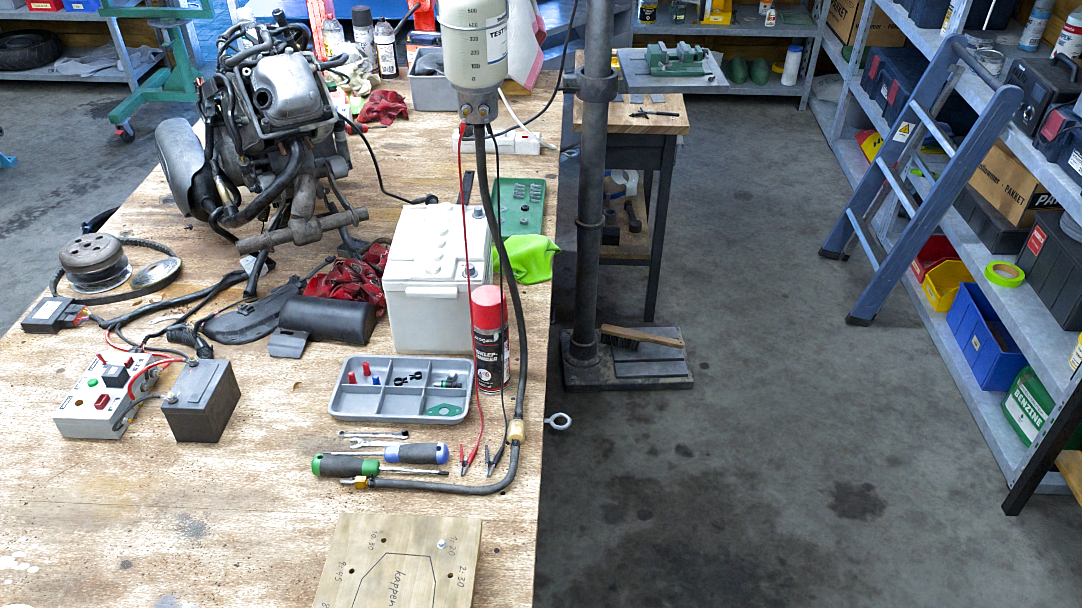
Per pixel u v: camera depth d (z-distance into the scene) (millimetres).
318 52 2656
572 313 2830
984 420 2362
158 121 4061
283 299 1495
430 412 1293
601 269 3045
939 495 2198
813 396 2503
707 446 2336
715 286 2962
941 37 2878
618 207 2845
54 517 1129
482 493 1155
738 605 1931
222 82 1372
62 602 1024
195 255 1650
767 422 2413
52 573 1057
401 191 1863
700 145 3877
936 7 2896
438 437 1253
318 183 1541
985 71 2337
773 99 4317
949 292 2710
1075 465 1966
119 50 4132
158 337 1441
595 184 2136
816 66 4466
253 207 1389
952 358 2576
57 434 1254
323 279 1493
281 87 1284
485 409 1302
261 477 1187
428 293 1291
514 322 1481
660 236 2550
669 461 2290
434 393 1317
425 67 2194
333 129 1493
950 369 2582
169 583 1046
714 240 3209
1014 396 2313
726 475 2250
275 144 1364
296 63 1301
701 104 4260
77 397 1248
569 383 2490
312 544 1095
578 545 2064
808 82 4099
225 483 1178
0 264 3052
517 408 1273
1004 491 2210
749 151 3829
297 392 1331
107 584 1045
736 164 3724
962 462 2292
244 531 1111
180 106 4207
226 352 1410
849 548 2061
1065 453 1997
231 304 1511
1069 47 2531
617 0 3372
